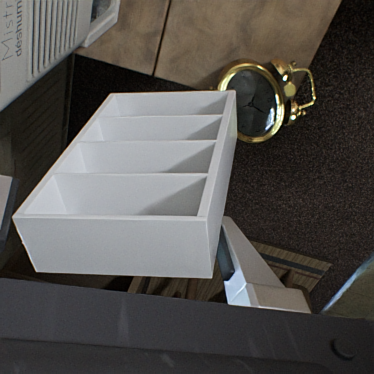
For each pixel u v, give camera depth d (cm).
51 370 7.4
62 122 134.7
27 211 14.0
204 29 48.4
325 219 169.0
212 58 50.4
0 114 96.8
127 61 52.5
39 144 122.7
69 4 35.2
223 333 10.7
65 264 14.8
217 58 50.3
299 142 149.0
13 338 8.8
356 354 11.7
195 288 172.6
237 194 168.6
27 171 122.1
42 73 35.7
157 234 13.4
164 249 13.7
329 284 192.6
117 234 13.6
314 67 131.4
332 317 12.5
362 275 185.1
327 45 126.6
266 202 168.6
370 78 130.6
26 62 32.2
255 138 50.8
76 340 9.3
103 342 9.4
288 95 49.8
